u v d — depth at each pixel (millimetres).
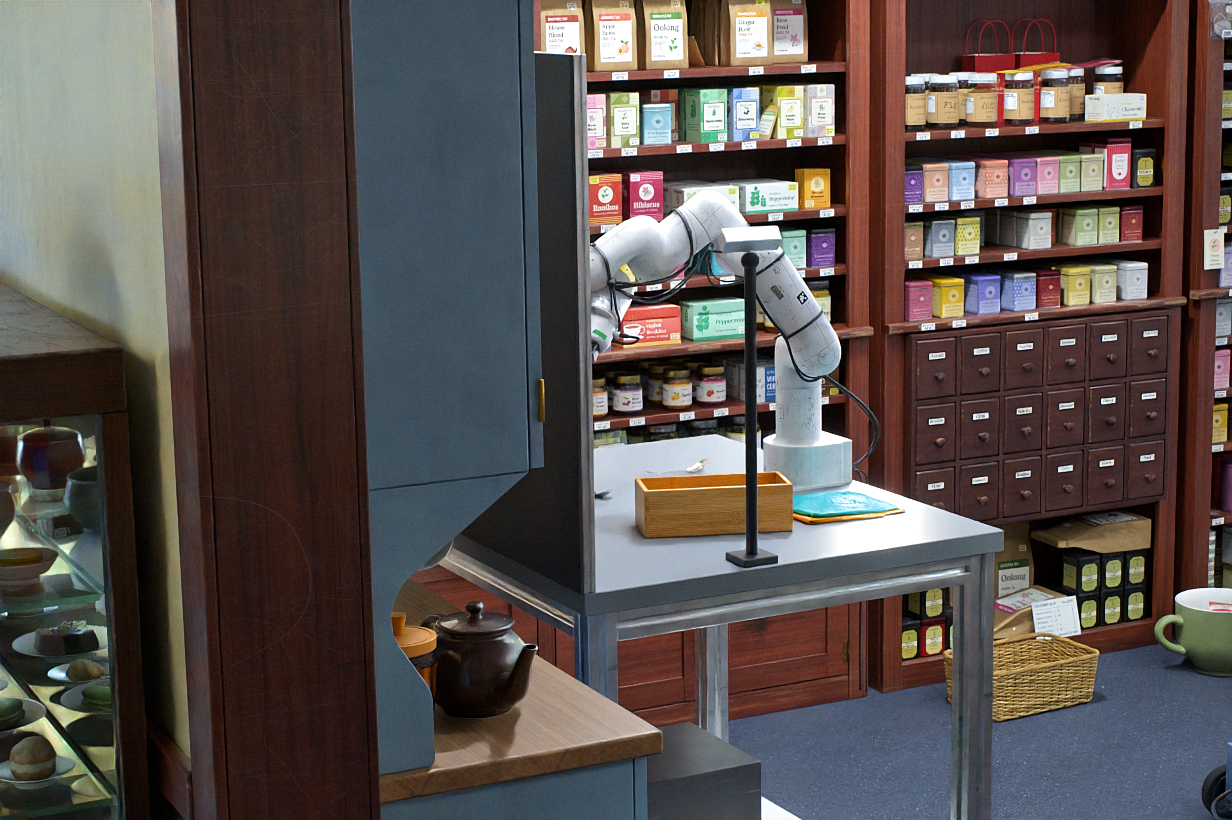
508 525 3612
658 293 5647
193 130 2248
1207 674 5905
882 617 5766
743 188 5449
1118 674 5919
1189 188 6019
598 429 5349
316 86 2295
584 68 3276
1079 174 5859
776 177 5742
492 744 2827
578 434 3363
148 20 2362
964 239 5734
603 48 5221
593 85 5483
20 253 3017
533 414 2739
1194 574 6161
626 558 3613
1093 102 5877
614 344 5385
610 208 5290
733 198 5423
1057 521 6300
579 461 3371
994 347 5738
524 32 2657
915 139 5607
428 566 2839
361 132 2587
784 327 3932
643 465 4283
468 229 2663
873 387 5700
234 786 2374
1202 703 5676
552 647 5361
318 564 2377
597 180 5263
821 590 3629
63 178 2761
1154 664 5997
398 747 2727
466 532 3762
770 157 5725
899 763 5291
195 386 2290
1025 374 5794
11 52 2951
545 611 3563
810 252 5550
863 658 5753
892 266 5609
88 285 2700
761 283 3903
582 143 3296
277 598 2363
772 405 5546
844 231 5631
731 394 5625
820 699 5718
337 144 2314
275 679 2376
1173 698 5719
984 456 5780
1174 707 5650
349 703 2417
